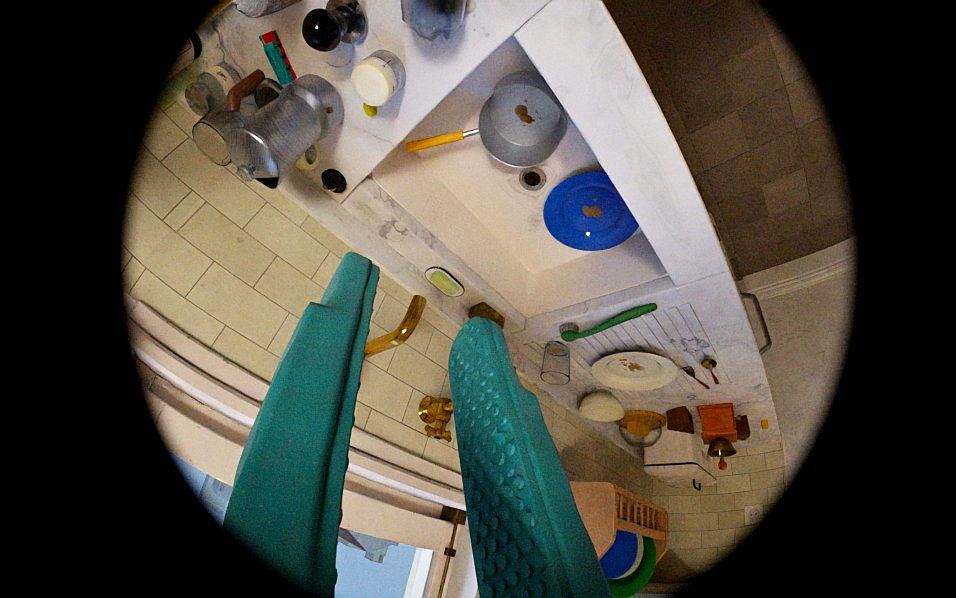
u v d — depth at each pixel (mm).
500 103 659
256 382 474
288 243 596
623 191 525
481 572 65
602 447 1210
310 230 637
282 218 601
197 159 506
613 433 1273
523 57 589
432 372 749
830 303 1305
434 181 817
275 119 403
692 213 524
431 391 730
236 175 554
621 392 1060
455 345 127
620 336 825
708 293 648
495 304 843
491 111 676
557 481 74
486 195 843
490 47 412
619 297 746
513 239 937
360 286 87
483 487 79
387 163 715
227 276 498
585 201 785
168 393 446
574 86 426
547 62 411
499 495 73
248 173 390
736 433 915
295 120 426
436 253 743
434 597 614
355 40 425
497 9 377
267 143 385
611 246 847
